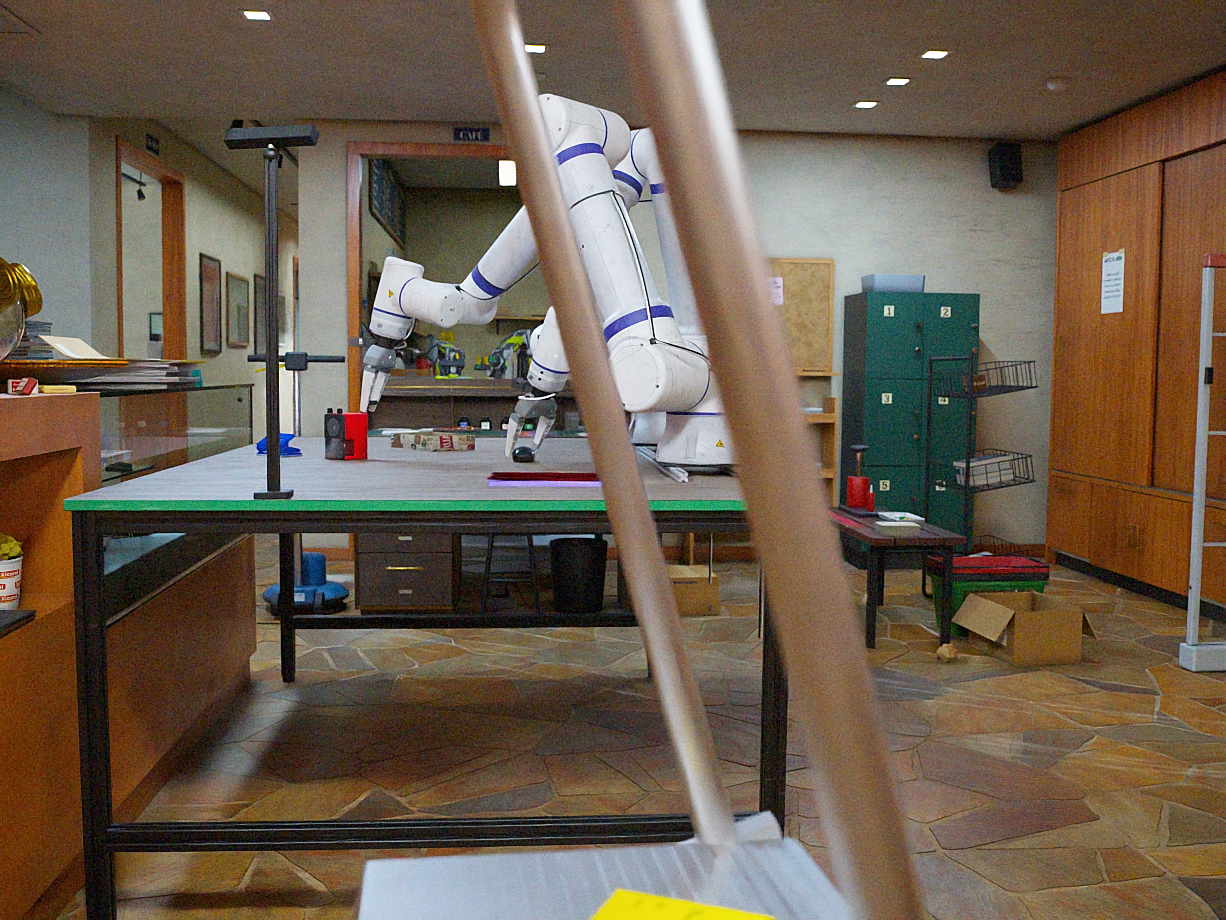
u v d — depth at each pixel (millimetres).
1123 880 2418
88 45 4761
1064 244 6324
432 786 2962
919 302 6155
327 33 4608
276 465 2073
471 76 5293
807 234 6499
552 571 5131
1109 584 5885
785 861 653
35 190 6098
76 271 6149
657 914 580
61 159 6099
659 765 3134
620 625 4000
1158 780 3022
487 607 5194
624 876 629
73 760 2246
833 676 336
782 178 6462
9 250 6108
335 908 2271
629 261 2513
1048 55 4801
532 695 3808
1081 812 2801
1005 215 6596
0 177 6076
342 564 6292
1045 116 5949
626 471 654
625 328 2473
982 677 4063
